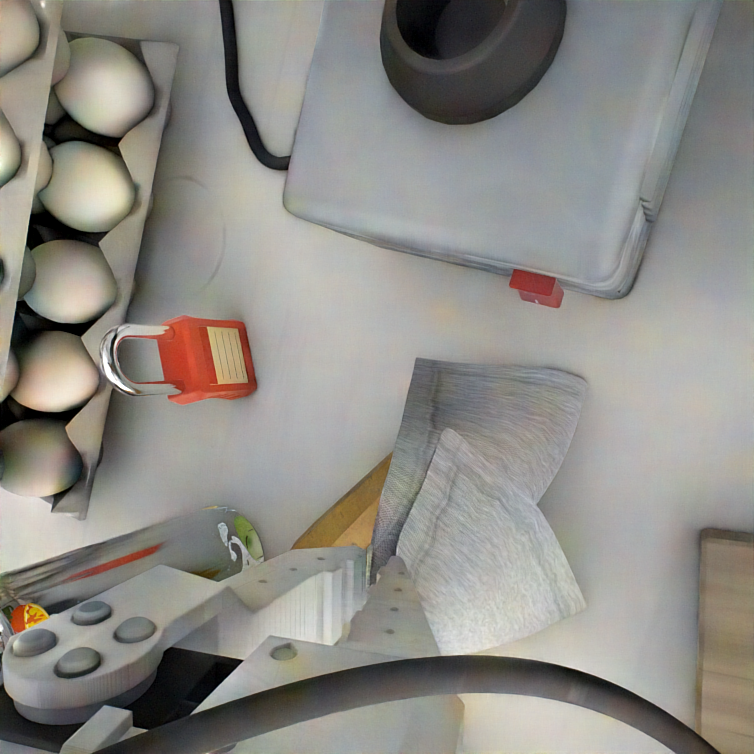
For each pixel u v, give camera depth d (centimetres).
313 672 9.4
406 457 18.2
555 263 17.2
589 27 16.5
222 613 11.2
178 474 34.3
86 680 8.6
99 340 31.8
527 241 17.4
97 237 32.6
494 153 17.7
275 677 9.3
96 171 29.7
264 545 32.0
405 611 12.9
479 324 26.8
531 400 23.0
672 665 24.0
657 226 23.7
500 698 26.9
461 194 18.2
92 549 25.1
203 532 29.1
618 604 24.7
